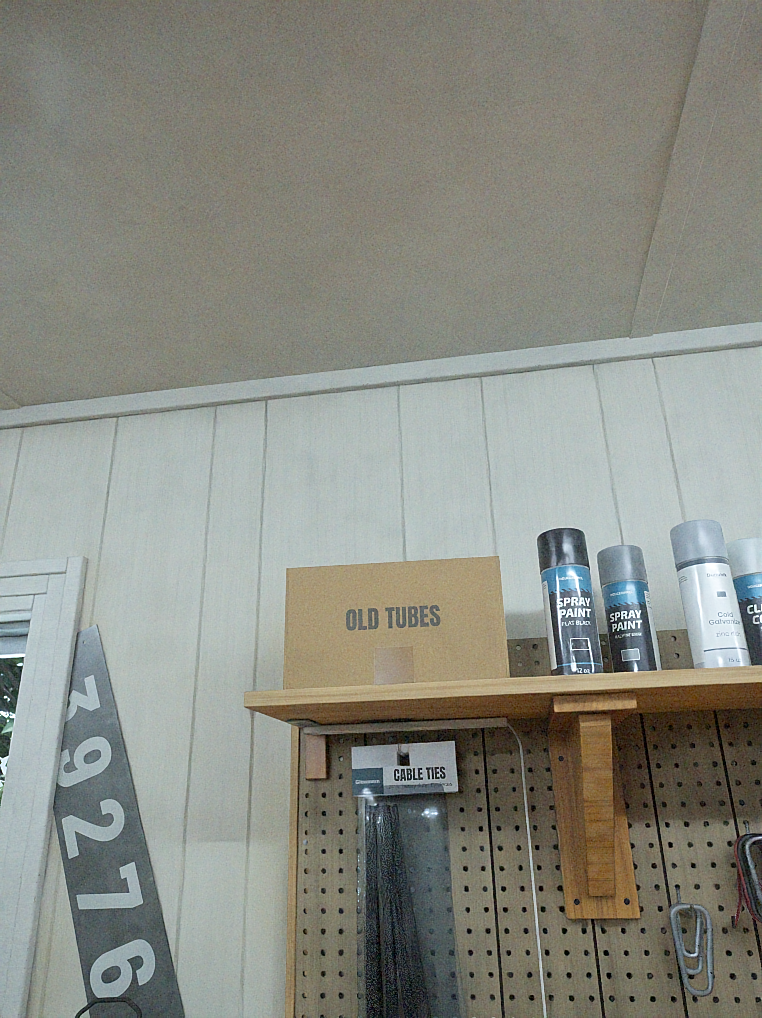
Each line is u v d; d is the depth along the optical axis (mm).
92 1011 1058
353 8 763
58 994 1079
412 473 1298
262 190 983
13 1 749
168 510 1352
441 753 1045
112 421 1448
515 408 1312
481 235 1070
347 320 1247
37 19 766
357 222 1040
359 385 1365
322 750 1101
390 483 1298
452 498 1268
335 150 926
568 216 1040
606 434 1265
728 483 1197
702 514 1185
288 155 932
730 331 1278
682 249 1107
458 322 1260
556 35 795
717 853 985
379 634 926
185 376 1394
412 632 923
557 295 1199
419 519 1263
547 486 1247
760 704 1001
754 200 1020
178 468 1382
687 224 1059
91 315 1218
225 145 916
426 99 863
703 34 792
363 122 890
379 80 839
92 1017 1056
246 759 1160
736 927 951
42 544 1370
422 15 772
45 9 757
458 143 921
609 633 1018
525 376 1333
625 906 963
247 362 1356
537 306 1225
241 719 1185
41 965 1097
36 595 1322
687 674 831
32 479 1428
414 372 1354
